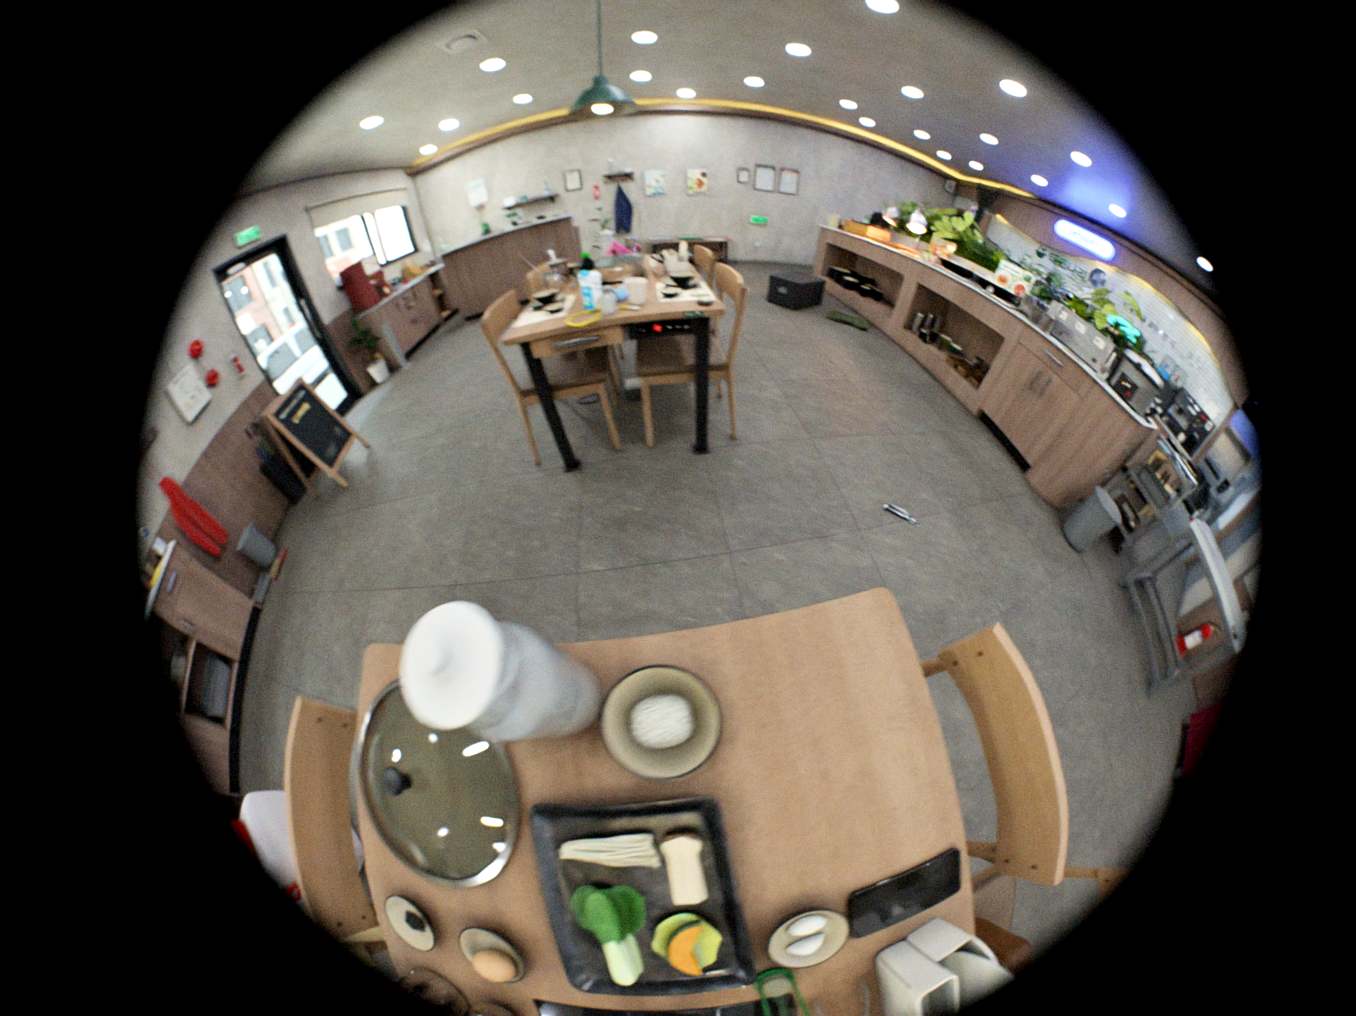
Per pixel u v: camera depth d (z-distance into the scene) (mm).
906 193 3335
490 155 2218
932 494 1438
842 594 1133
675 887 171
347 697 728
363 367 2253
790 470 1511
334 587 1027
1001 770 229
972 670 311
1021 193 1854
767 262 4606
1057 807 118
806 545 1264
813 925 131
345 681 767
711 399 1853
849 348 2424
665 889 175
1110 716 553
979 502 1412
